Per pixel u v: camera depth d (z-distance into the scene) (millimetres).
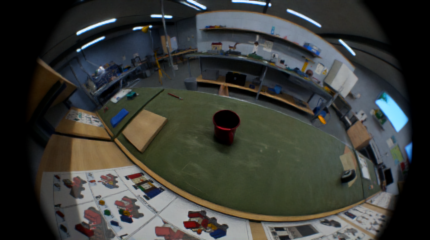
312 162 248
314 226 85
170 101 458
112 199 72
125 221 56
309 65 1181
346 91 743
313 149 284
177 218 123
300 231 90
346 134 1437
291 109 1881
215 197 204
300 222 123
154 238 59
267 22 921
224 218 160
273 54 1430
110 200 67
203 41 1691
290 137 326
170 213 128
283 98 1806
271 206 180
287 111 1809
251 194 207
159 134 321
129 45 2630
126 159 227
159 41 4495
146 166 237
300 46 907
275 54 1409
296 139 320
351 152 223
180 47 4953
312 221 108
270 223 145
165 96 495
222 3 1567
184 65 4137
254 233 116
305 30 649
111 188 91
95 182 66
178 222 113
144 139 283
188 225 115
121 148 251
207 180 233
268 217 151
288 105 1982
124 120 370
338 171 192
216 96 484
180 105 433
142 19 1433
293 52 1184
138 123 333
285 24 785
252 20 998
